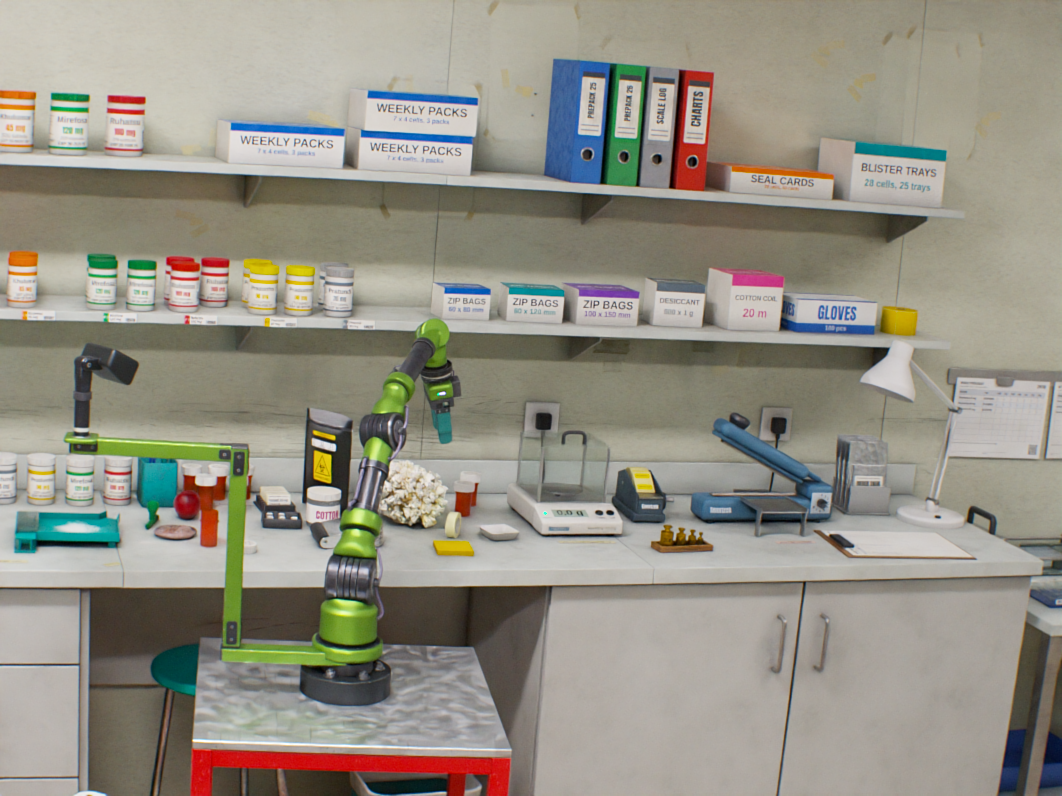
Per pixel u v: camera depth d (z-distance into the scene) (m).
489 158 4.117
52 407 3.933
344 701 3.234
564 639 3.733
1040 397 4.690
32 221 3.838
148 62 3.843
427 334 3.620
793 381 4.465
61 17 3.766
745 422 4.140
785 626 3.846
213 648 3.483
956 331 4.579
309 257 4.040
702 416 4.410
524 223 4.174
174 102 3.878
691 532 3.903
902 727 4.036
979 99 4.465
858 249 4.446
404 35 4.000
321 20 3.937
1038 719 4.140
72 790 3.483
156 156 3.799
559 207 4.191
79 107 3.639
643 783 3.861
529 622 3.825
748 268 4.366
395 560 3.640
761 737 3.926
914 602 3.975
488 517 4.048
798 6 4.267
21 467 3.927
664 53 4.191
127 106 3.697
